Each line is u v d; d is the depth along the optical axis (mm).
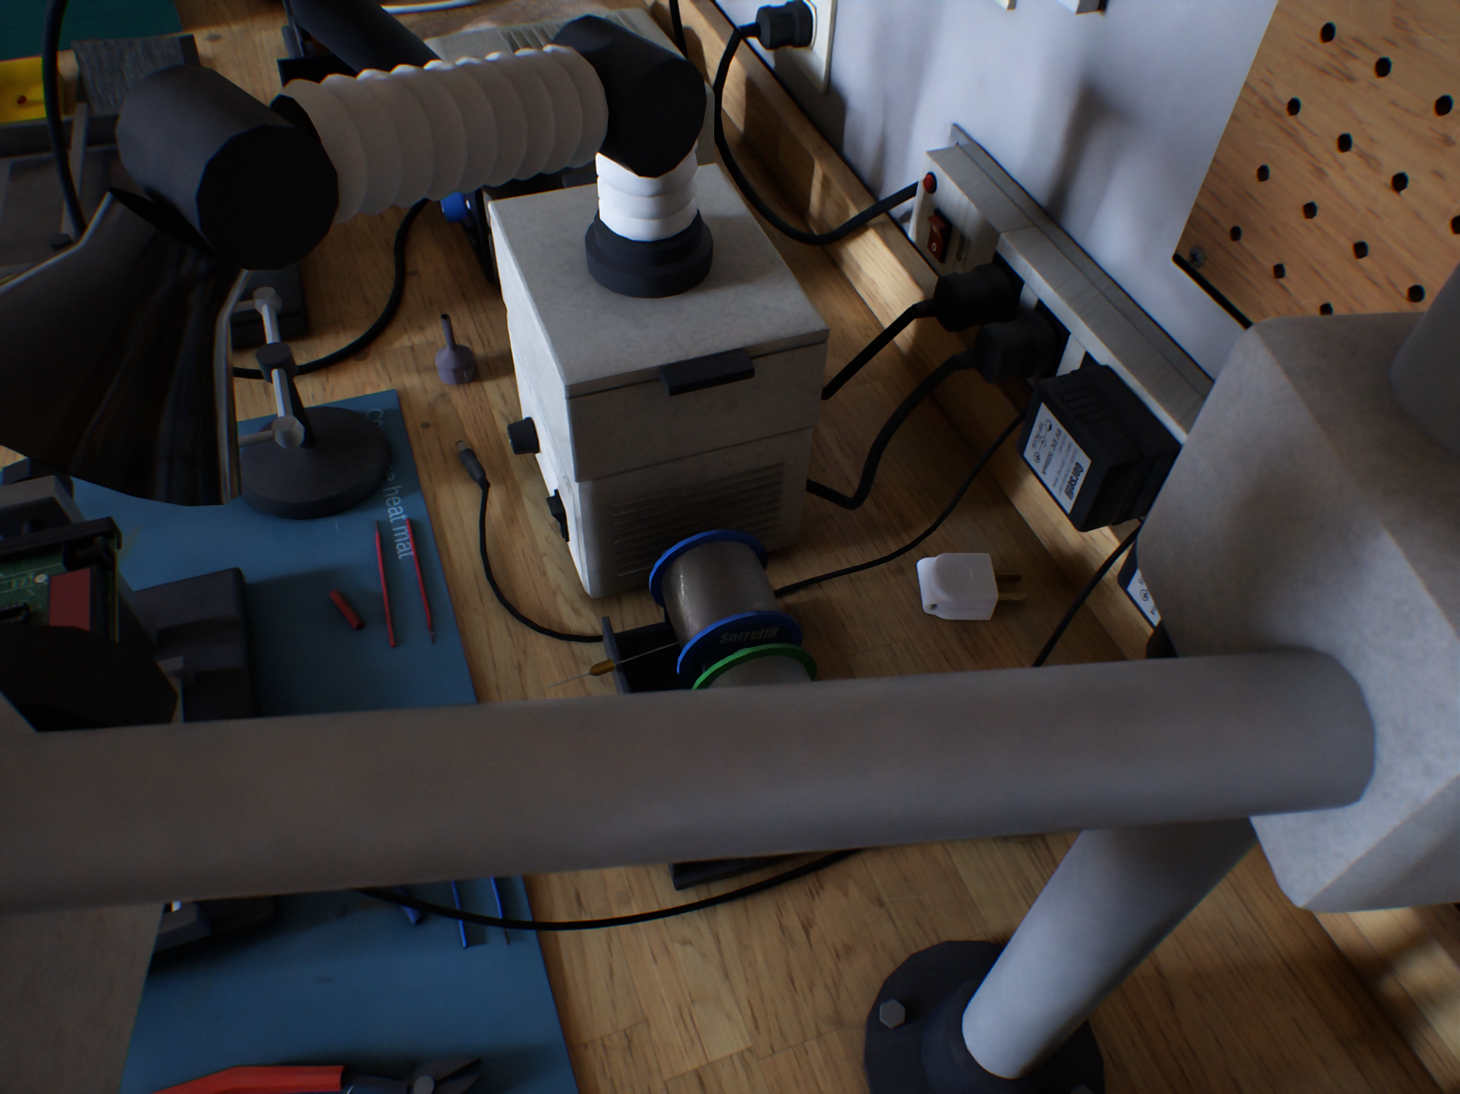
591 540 523
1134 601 451
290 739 134
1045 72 532
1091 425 460
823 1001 439
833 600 574
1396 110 333
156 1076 412
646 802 133
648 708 139
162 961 440
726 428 498
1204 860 238
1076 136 522
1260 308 405
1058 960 303
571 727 136
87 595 410
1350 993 448
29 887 128
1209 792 141
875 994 442
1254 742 140
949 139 626
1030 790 137
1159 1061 428
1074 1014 325
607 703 141
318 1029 424
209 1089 401
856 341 718
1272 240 391
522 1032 426
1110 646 560
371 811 130
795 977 445
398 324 714
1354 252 391
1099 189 515
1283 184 380
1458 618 129
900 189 702
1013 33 548
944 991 435
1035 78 540
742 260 505
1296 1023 439
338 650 541
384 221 792
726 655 478
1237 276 412
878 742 136
